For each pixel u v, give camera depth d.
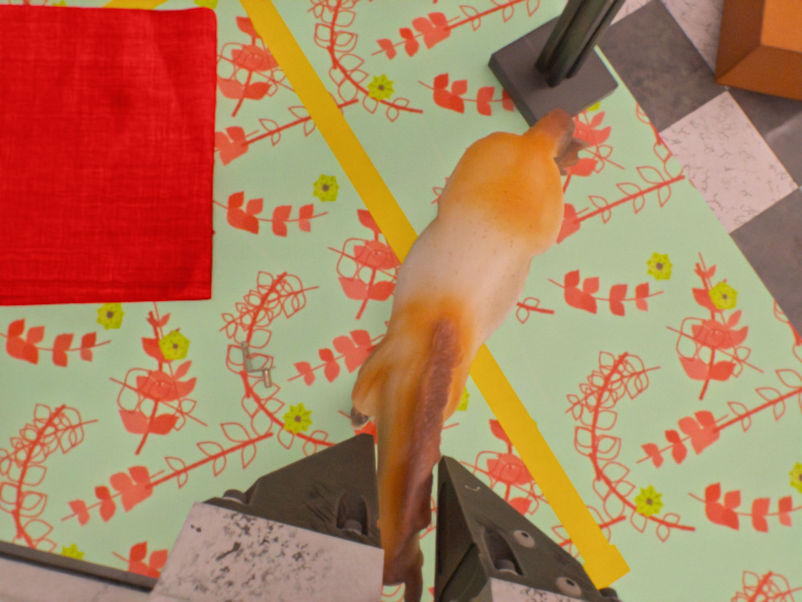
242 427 0.309
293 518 0.117
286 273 0.320
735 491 0.311
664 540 0.307
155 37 0.331
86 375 0.310
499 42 0.341
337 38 0.339
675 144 1.078
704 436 0.314
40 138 0.322
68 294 0.311
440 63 0.338
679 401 0.316
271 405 0.311
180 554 0.099
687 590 0.304
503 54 0.327
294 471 0.138
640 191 0.331
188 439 0.307
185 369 0.312
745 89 1.094
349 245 0.323
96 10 0.331
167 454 0.306
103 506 0.302
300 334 0.316
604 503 0.308
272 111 0.332
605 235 0.327
